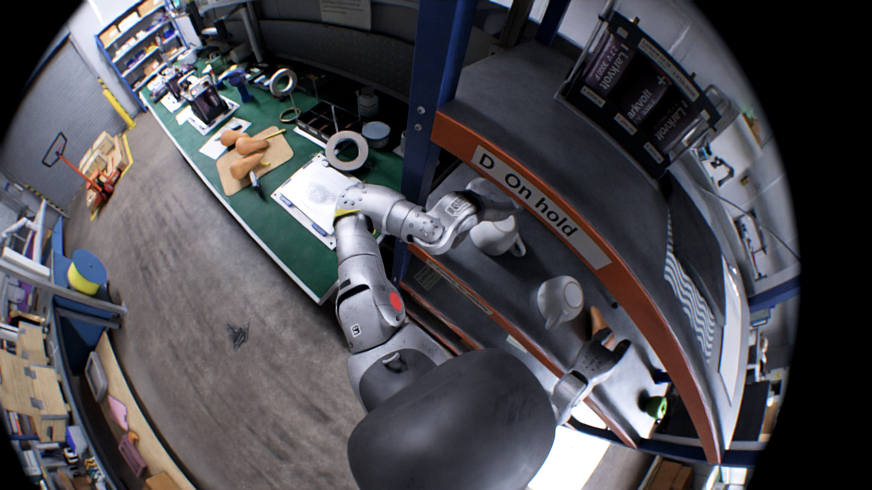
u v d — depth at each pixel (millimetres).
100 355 1083
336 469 1185
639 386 483
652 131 189
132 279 1450
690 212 208
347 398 1308
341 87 864
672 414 1010
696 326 176
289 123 800
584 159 235
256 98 860
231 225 1580
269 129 789
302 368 1346
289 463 1180
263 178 727
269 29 812
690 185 262
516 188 252
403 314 345
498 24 354
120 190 1726
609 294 562
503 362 140
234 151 762
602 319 500
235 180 723
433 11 135
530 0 264
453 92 237
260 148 761
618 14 87
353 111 815
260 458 1175
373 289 318
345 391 1319
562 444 925
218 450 1162
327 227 656
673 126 148
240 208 697
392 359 279
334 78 843
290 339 1388
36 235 830
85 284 956
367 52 719
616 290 228
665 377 436
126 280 1445
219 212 1610
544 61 314
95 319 1042
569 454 904
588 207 214
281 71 735
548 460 904
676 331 176
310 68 876
